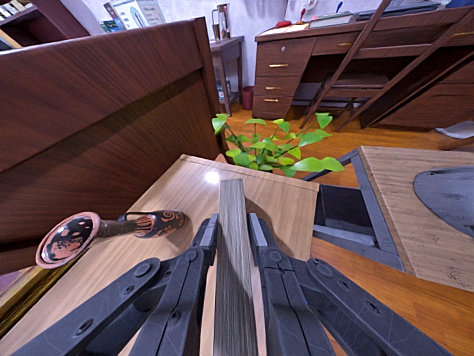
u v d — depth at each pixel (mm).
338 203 517
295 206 171
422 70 757
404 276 519
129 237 173
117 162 218
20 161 122
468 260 176
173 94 261
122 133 205
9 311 273
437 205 211
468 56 571
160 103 243
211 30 1077
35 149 126
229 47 960
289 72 842
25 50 104
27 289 273
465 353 399
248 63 1230
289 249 142
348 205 507
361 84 759
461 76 637
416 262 181
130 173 251
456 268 173
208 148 541
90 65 137
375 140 995
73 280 149
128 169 243
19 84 106
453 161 271
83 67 133
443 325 435
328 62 1009
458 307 455
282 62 802
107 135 188
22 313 291
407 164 279
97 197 214
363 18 595
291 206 172
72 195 181
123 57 158
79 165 173
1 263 136
